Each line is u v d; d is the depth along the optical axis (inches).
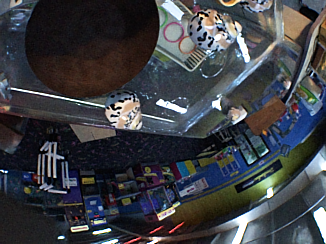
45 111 6.99
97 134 69.22
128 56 6.37
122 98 8.58
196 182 335.68
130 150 106.22
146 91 59.06
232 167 256.53
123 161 121.64
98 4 3.43
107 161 107.21
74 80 5.63
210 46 6.60
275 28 7.91
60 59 4.50
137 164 146.45
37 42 2.48
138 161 138.41
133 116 9.35
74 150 71.73
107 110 8.68
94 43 5.27
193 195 334.12
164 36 11.27
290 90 32.68
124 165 132.85
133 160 129.74
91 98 47.79
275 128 61.24
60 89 4.94
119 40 5.87
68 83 5.35
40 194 60.98
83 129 60.19
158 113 78.05
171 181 165.61
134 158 125.85
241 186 244.17
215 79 66.56
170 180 165.70
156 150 130.30
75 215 70.06
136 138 92.97
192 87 69.61
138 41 5.74
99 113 10.49
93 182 100.15
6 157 32.93
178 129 20.40
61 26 3.25
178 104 78.39
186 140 141.32
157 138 107.11
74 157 78.62
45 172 76.14
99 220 78.19
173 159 193.13
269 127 61.22
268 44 10.52
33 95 5.33
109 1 3.53
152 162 154.43
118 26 5.09
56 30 3.15
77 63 5.54
